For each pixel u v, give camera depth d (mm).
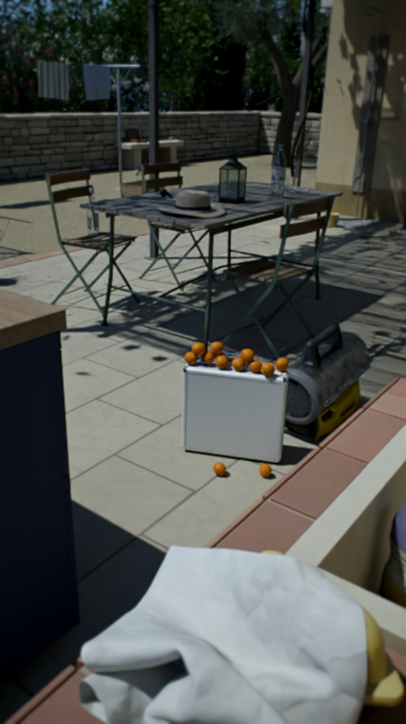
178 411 2852
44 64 7270
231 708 444
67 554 1519
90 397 2960
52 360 1314
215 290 4616
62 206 7776
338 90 7225
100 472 2380
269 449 2431
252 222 3528
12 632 1437
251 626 536
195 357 2379
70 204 7926
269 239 6289
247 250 5823
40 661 1588
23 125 9811
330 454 864
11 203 7888
